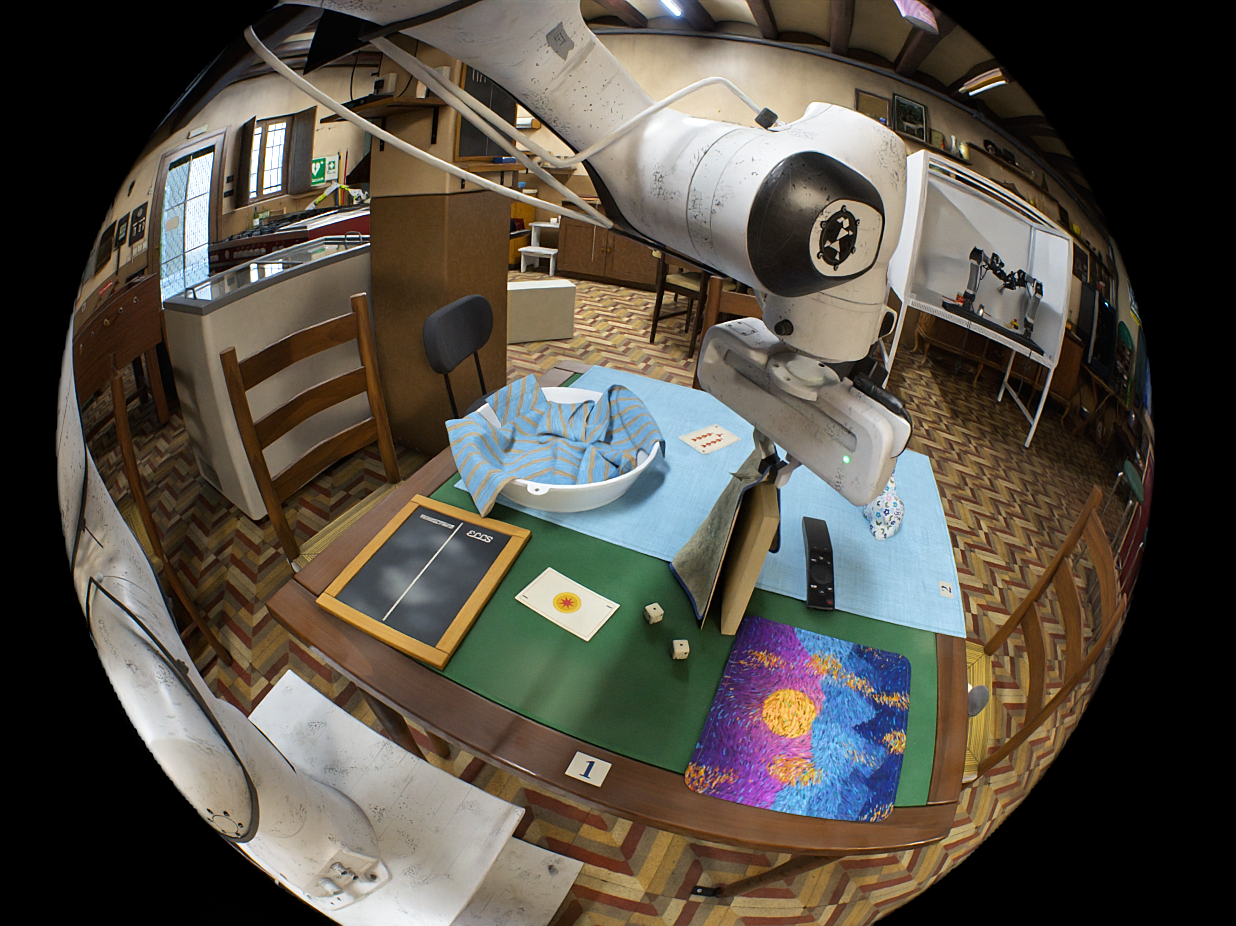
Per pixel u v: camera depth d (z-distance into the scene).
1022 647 1.205
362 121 0.182
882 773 0.335
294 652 1.131
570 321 3.252
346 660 0.420
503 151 1.607
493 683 0.431
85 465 0.101
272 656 1.095
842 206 0.211
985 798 0.682
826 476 0.372
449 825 0.365
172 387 2.209
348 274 1.644
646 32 3.499
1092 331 2.537
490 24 0.120
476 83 1.307
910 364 3.741
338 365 1.744
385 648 0.444
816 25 2.632
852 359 0.326
